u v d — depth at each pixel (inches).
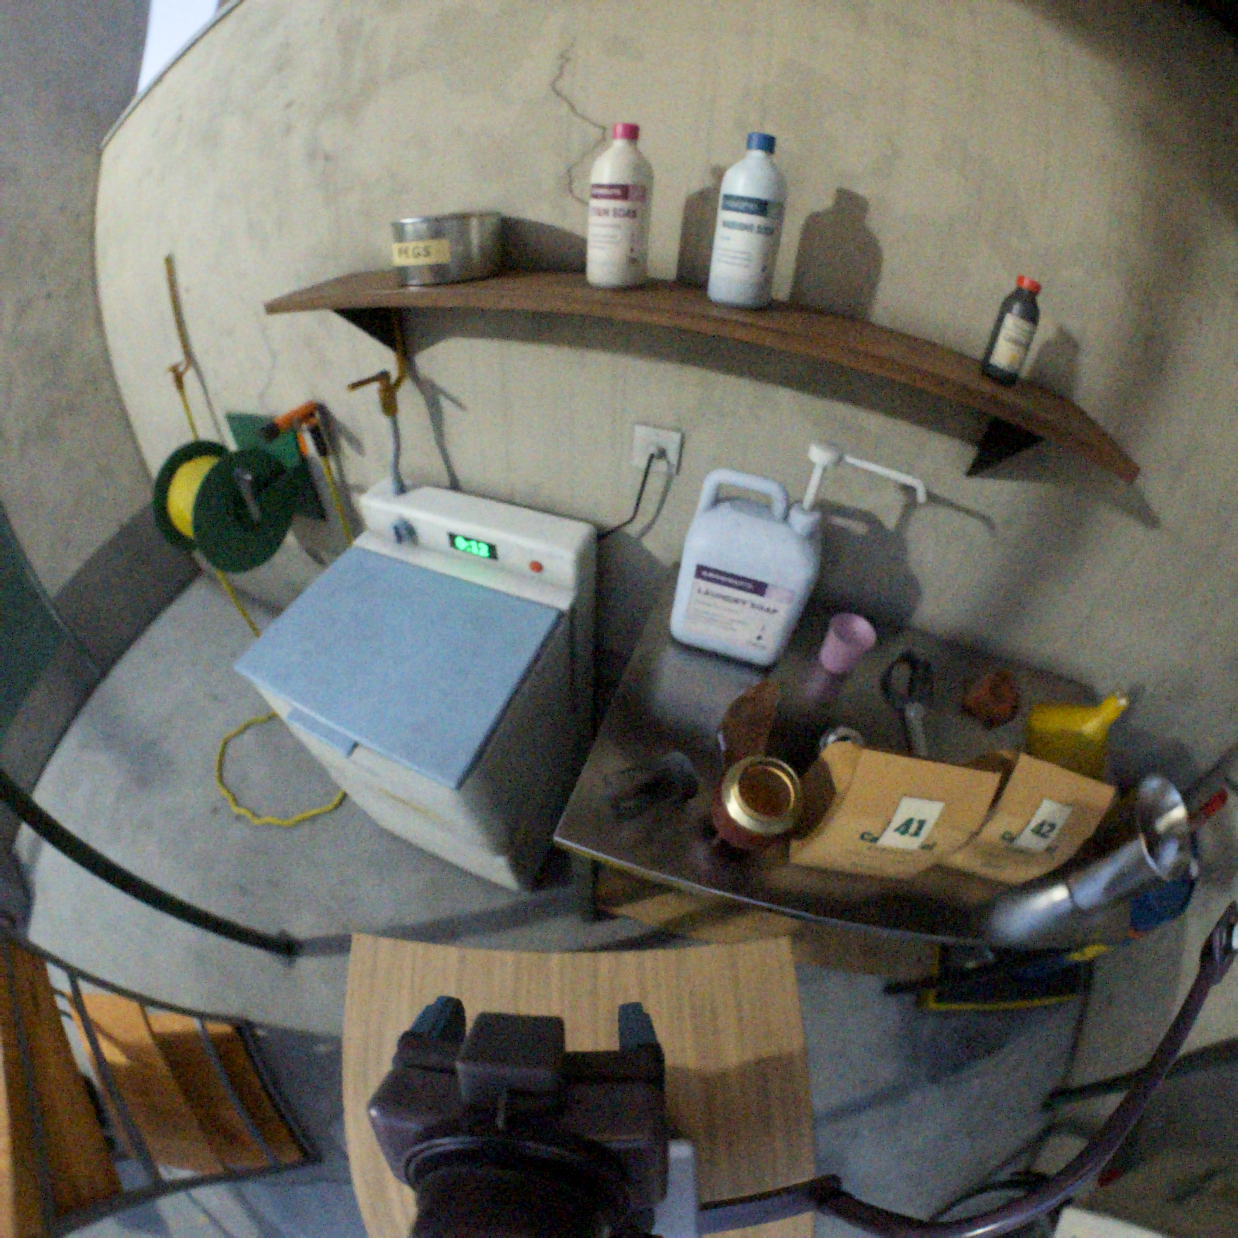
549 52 14.82
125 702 53.72
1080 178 10.27
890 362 15.77
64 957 18.61
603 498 34.65
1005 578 27.44
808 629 31.49
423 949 18.22
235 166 20.92
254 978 33.41
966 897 18.74
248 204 23.80
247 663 26.77
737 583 25.03
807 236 19.23
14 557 32.44
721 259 17.50
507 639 30.22
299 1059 28.15
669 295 19.31
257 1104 20.06
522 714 29.45
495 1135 2.96
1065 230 13.05
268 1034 29.05
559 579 33.65
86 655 51.13
